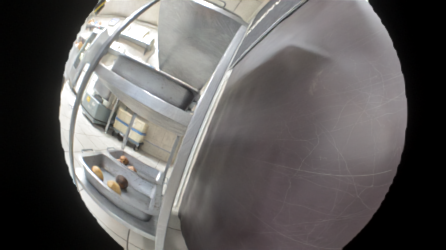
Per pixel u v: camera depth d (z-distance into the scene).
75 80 0.836
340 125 0.136
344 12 0.144
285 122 0.249
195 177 0.611
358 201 0.055
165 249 0.204
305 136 0.189
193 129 0.246
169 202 0.193
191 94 0.335
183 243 0.318
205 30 0.425
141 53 2.332
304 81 0.242
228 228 0.217
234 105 0.570
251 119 0.378
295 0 0.432
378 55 0.072
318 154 0.151
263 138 0.293
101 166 0.282
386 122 0.059
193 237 0.303
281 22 0.506
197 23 0.399
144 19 2.316
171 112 0.254
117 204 0.165
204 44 0.500
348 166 0.099
